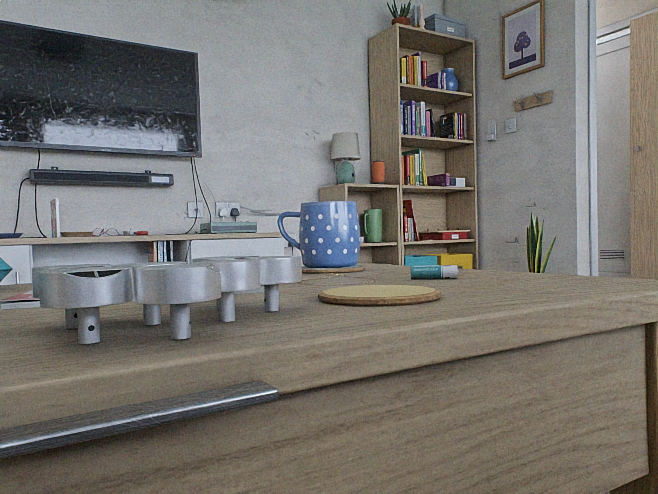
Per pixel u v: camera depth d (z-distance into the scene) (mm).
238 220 3160
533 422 387
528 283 506
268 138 3256
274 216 3281
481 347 326
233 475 268
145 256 2852
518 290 451
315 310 365
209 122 3064
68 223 2694
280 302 414
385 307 370
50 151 2651
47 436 189
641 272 4083
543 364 392
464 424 351
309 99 3402
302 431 288
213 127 3077
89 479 234
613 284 479
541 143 3311
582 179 3154
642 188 4055
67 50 2586
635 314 411
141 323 331
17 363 233
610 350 435
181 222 2985
